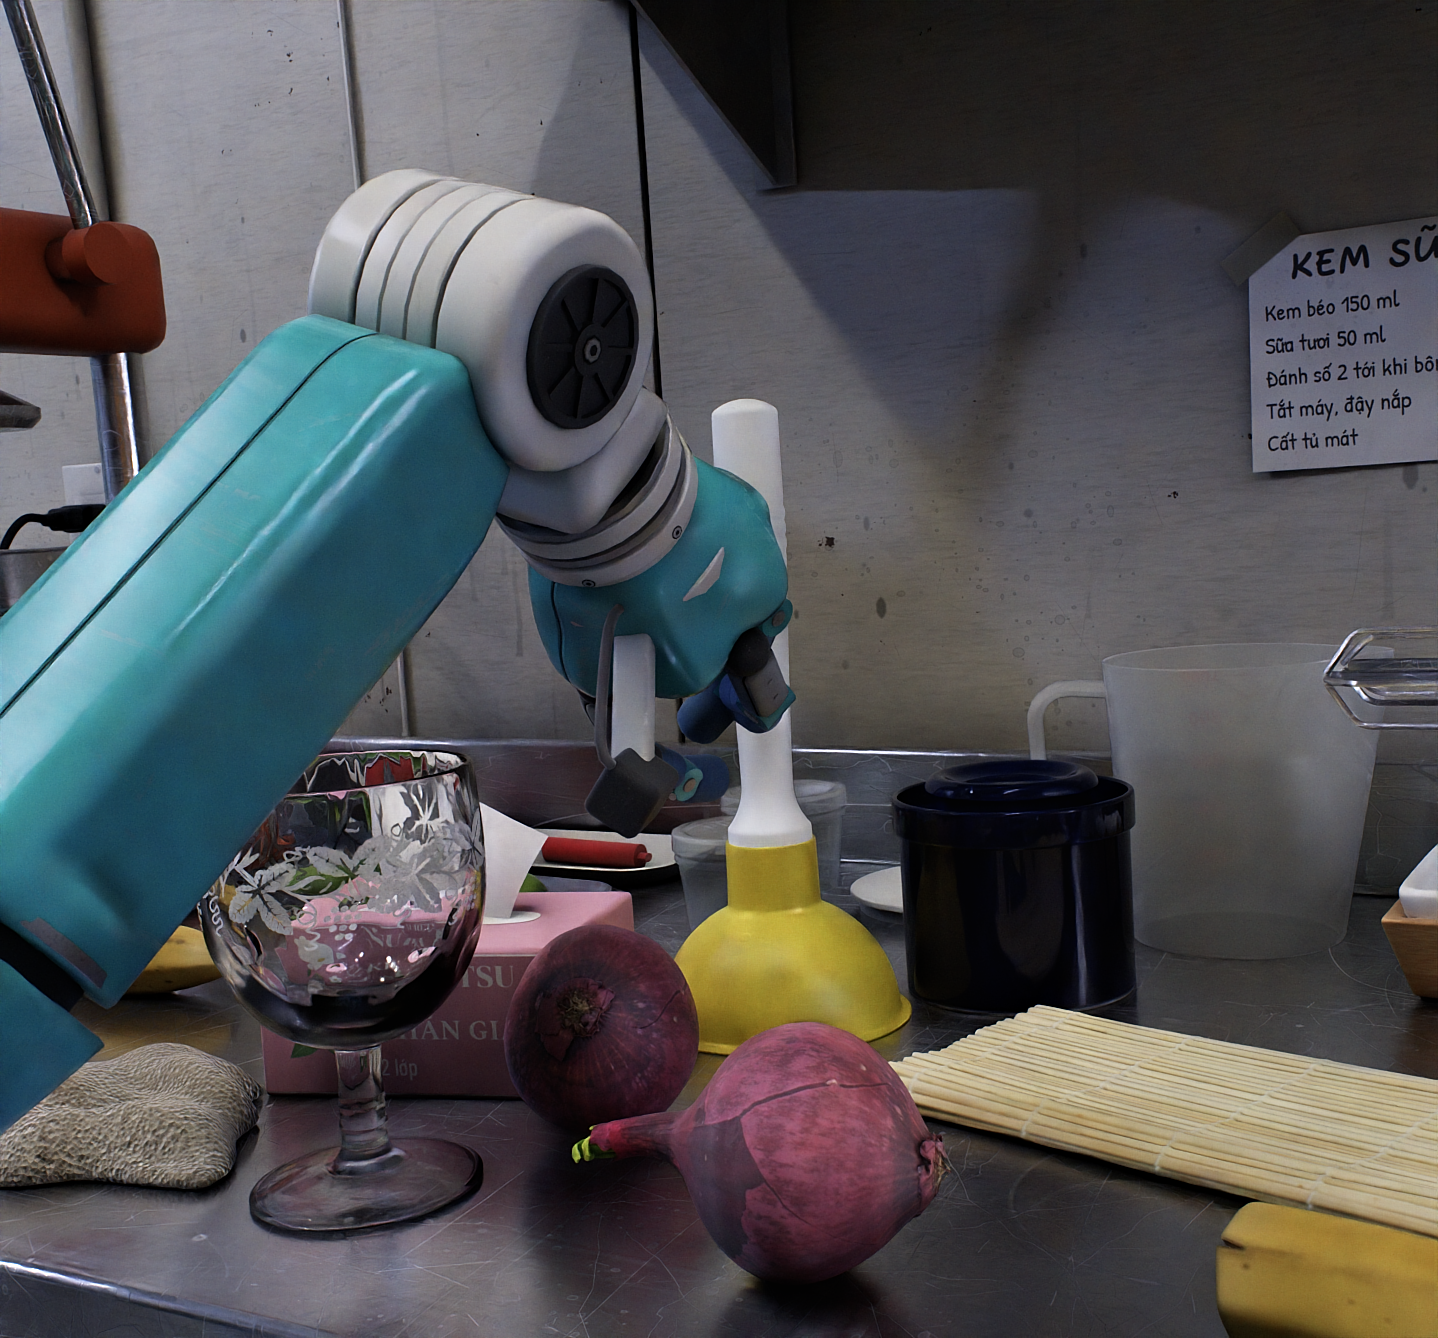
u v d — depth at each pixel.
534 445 0.453
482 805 0.747
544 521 0.497
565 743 1.199
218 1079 0.689
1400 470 0.940
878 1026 0.753
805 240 1.103
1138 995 0.786
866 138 1.073
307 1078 0.720
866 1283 0.522
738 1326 0.501
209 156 1.353
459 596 1.281
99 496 1.398
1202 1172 0.572
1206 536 0.996
